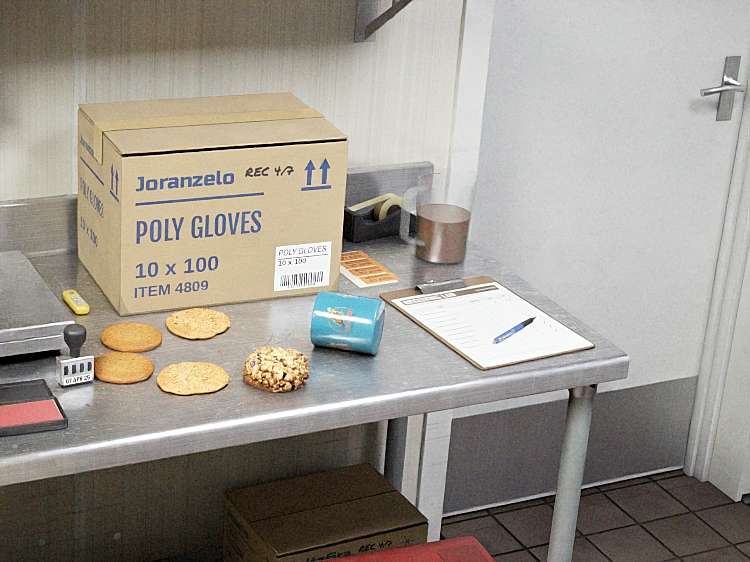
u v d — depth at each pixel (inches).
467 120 123.87
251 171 102.00
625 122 139.85
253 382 94.24
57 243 110.61
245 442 91.10
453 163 124.80
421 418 133.81
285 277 106.04
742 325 150.79
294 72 116.13
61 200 109.48
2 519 119.26
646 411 154.39
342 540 117.28
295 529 118.07
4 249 109.00
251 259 104.46
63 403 90.70
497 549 144.03
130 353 96.05
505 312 106.64
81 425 88.49
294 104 109.68
